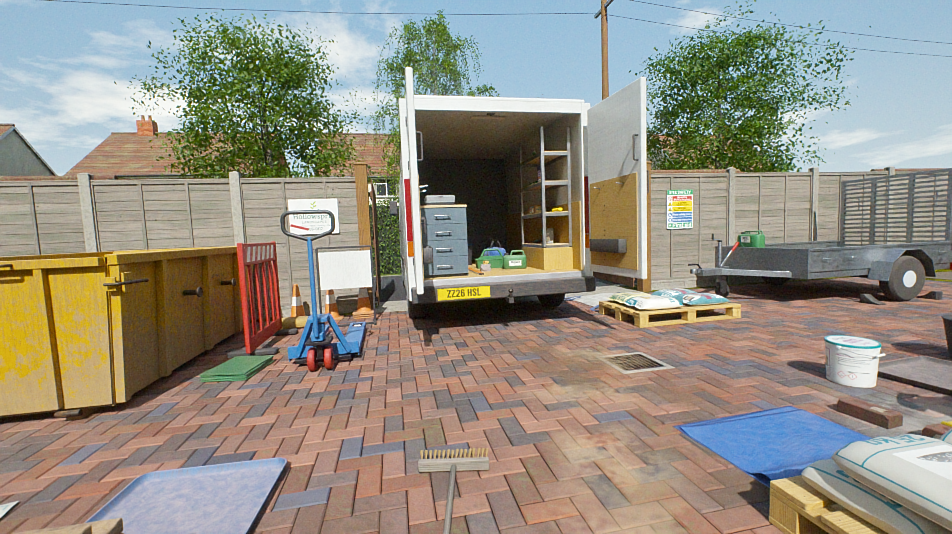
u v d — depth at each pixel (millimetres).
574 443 1894
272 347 3627
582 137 4200
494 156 6860
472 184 7004
